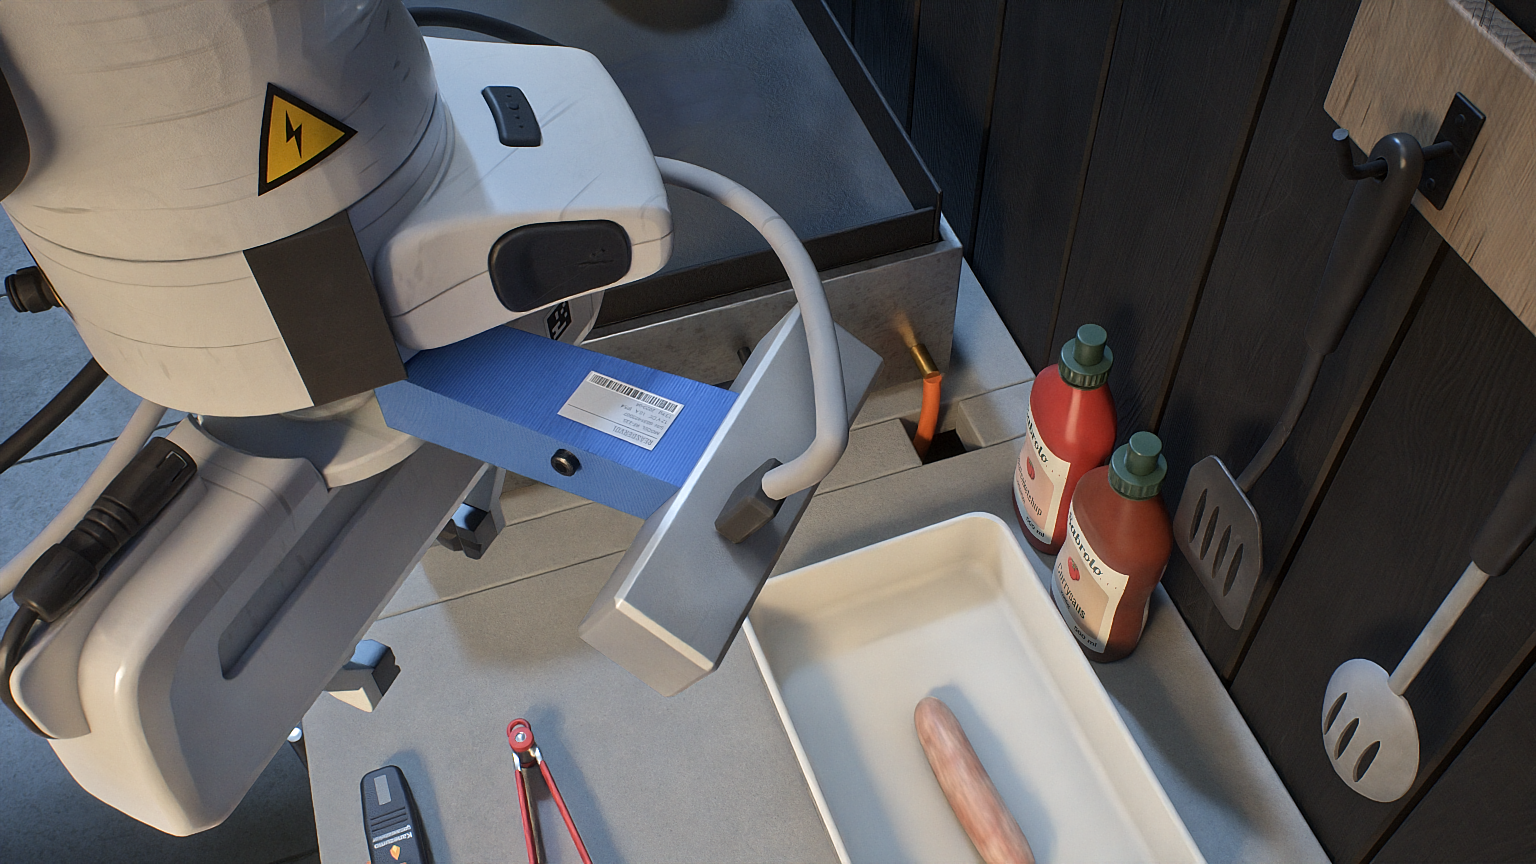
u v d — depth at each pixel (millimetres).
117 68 226
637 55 1158
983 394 1118
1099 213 954
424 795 911
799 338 313
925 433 1104
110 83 229
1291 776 906
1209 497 782
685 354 998
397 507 368
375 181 269
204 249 257
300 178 257
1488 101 560
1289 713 887
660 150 1083
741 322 992
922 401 1081
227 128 245
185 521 311
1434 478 687
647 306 969
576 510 1051
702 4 1202
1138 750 865
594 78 332
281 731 351
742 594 281
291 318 275
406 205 280
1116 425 929
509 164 300
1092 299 1000
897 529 1037
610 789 912
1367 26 617
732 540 284
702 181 334
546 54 334
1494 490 648
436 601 1004
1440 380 663
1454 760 737
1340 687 708
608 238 305
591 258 308
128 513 294
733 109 1113
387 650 408
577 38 1174
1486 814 718
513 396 306
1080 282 1012
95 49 222
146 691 298
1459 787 734
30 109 230
